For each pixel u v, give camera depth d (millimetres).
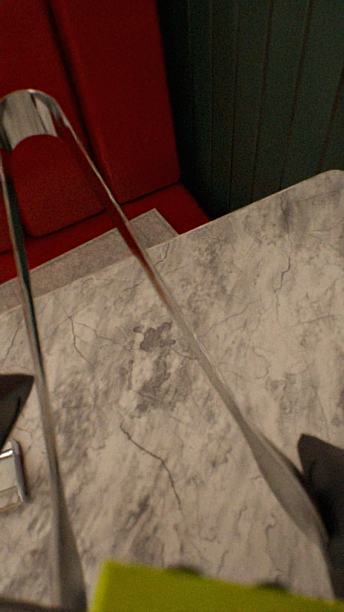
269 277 370
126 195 824
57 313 364
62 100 669
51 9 611
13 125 167
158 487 283
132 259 391
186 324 132
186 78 769
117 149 758
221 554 260
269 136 619
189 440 299
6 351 347
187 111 821
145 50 678
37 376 123
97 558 263
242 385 318
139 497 280
